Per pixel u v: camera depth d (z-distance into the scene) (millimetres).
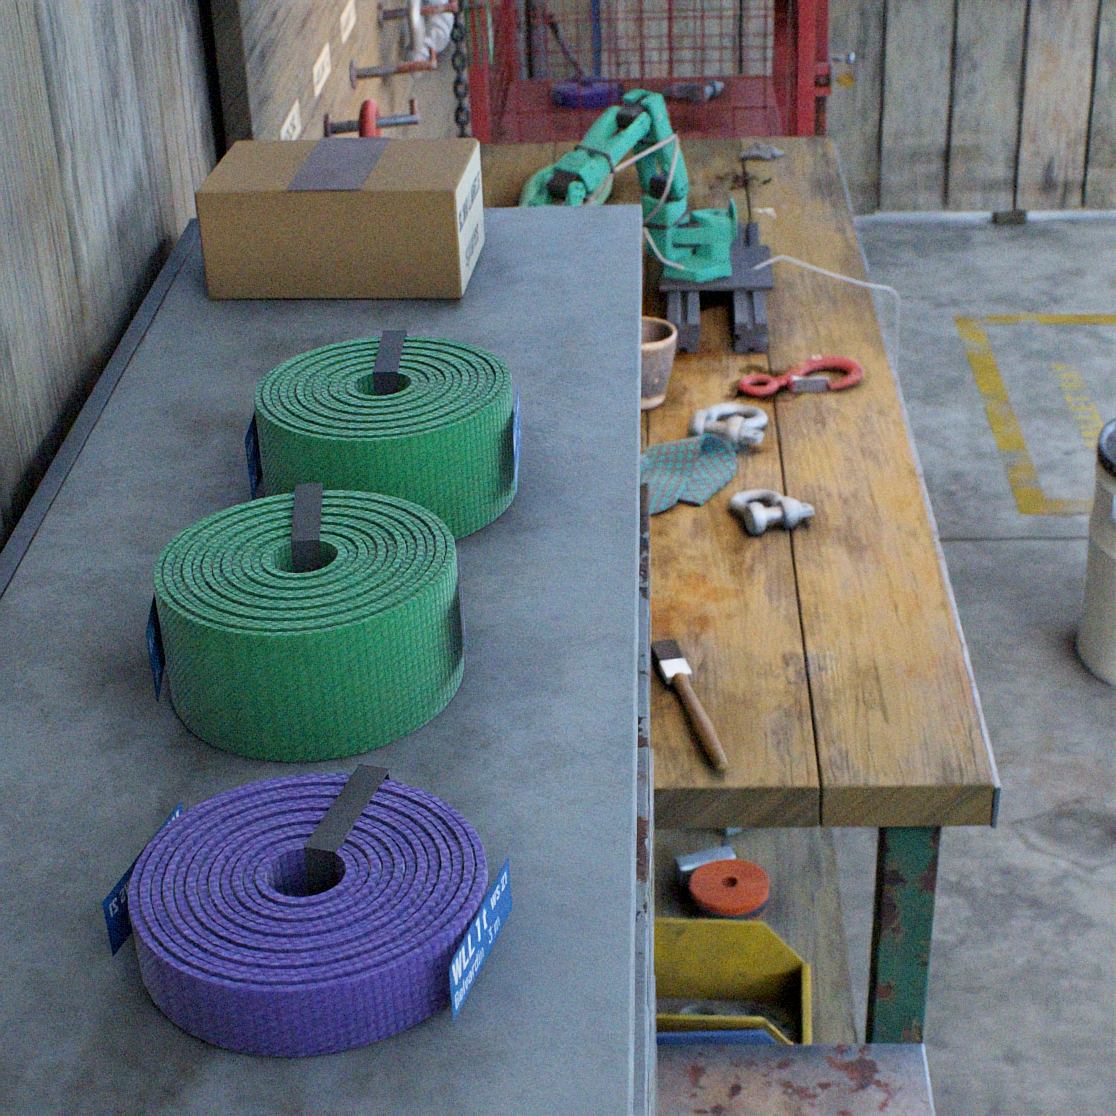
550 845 750
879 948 1830
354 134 1980
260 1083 648
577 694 837
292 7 1642
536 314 1188
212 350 1163
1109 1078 2661
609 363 1124
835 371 2435
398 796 732
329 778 741
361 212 1189
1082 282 5046
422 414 936
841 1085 1688
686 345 2489
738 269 2606
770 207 2941
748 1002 2462
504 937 706
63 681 862
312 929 667
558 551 942
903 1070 1700
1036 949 2891
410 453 920
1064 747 3318
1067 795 3204
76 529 980
